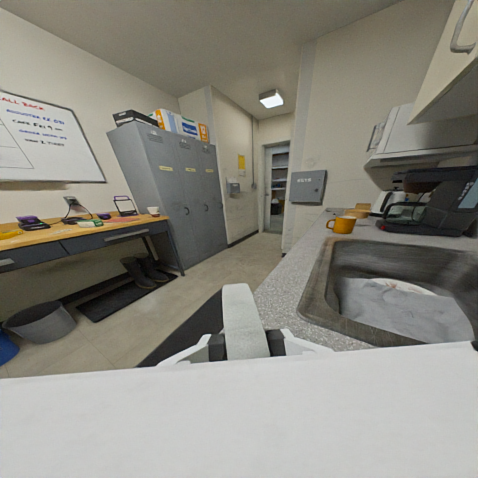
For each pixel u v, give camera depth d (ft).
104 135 4.404
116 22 3.164
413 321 1.299
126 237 3.849
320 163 4.757
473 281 1.478
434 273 1.741
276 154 23.278
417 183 2.043
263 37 3.579
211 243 7.199
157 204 4.892
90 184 4.395
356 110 3.889
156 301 4.545
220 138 6.050
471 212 1.876
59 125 3.683
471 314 1.386
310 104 4.227
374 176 4.326
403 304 1.510
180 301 4.514
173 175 4.866
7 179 3.176
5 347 2.998
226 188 7.059
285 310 0.922
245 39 3.613
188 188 5.445
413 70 3.247
